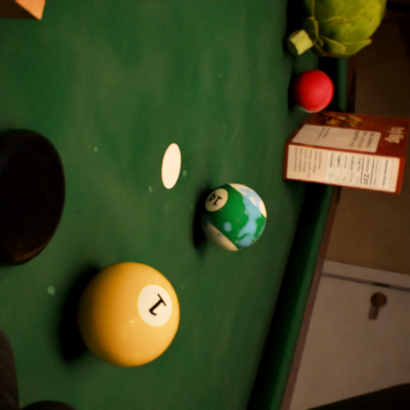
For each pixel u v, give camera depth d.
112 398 0.371
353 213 2.428
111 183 0.326
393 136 0.801
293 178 0.784
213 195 0.459
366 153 0.733
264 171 0.681
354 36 0.643
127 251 0.359
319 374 2.045
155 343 0.286
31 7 0.165
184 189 0.438
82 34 0.275
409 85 2.817
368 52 3.020
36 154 0.237
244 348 0.726
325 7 0.629
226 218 0.446
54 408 0.100
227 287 0.601
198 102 0.438
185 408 0.526
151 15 0.341
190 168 0.443
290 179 0.786
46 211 0.250
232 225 0.446
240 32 0.511
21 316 0.262
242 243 0.456
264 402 0.787
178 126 0.407
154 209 0.390
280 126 0.728
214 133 0.485
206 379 0.579
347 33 0.637
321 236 0.971
